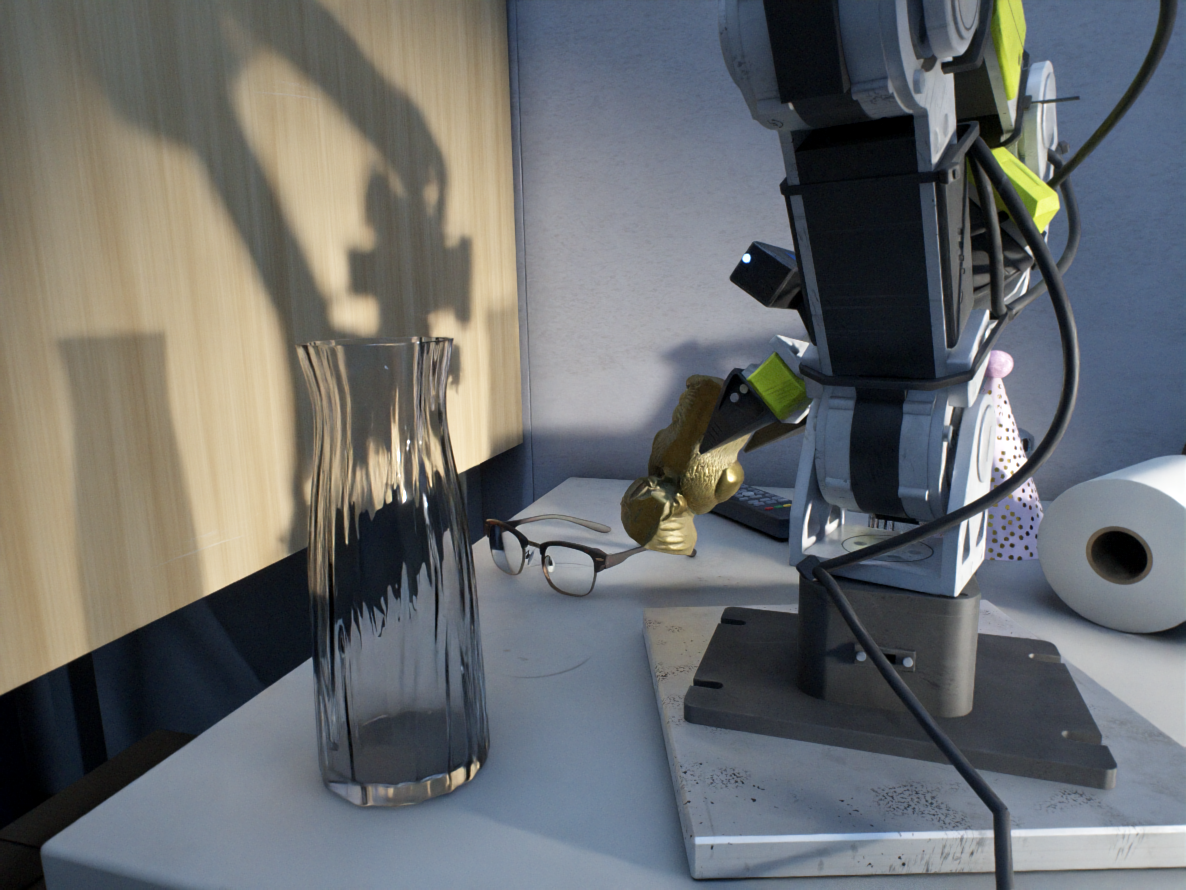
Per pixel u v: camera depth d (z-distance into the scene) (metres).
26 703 1.404
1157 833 0.299
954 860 0.301
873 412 0.363
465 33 0.809
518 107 0.933
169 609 0.473
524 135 0.937
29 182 0.382
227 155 0.504
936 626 0.356
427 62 0.739
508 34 0.921
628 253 0.926
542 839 0.329
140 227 0.444
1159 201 0.760
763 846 0.299
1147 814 0.307
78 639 0.416
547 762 0.383
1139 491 0.490
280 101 0.549
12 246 0.376
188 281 0.478
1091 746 0.337
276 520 0.561
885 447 0.359
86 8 0.408
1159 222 0.763
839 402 0.371
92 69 0.412
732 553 0.681
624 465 0.976
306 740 0.407
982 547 0.391
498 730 0.412
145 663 1.294
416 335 0.737
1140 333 0.785
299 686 0.464
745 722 0.370
